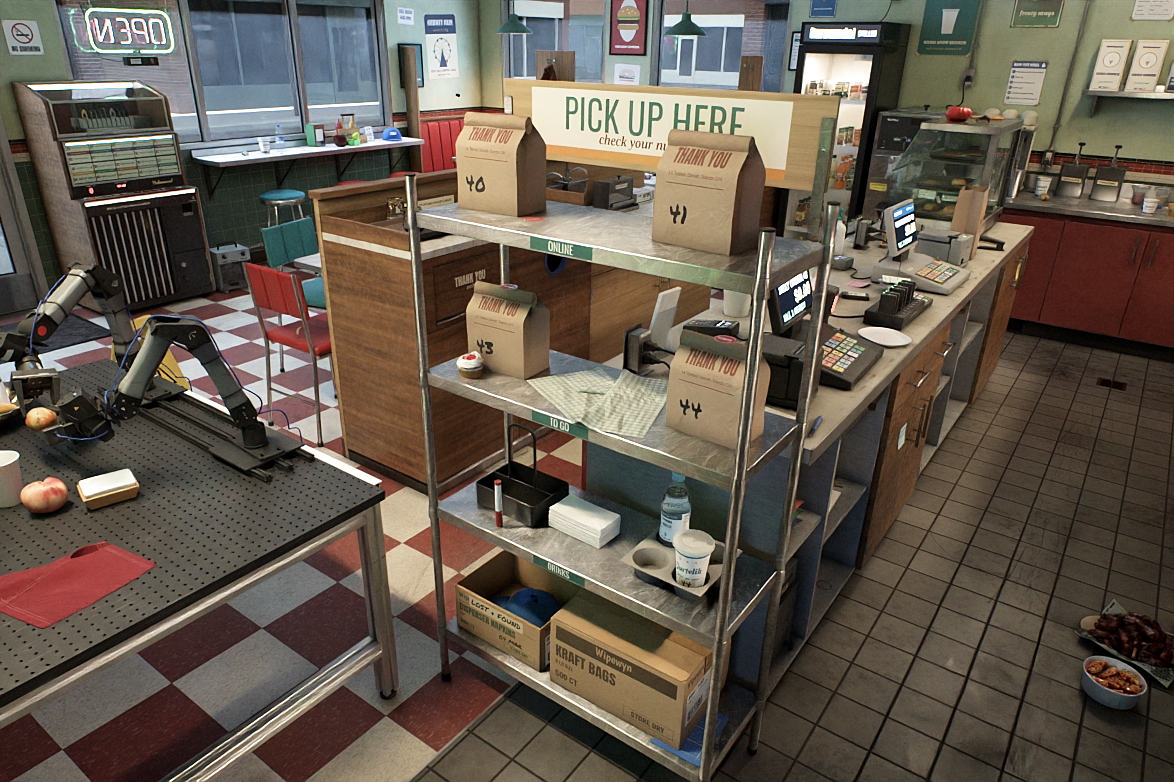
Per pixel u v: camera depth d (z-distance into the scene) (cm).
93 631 154.7
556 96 184.1
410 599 272.6
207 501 198.6
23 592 163.9
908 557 300.3
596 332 405.0
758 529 199.7
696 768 187.4
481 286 194.7
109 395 249.4
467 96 819.6
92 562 173.0
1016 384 458.0
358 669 216.1
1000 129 361.8
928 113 538.2
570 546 197.6
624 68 725.0
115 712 224.9
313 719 223.9
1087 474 361.8
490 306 192.7
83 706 226.7
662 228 155.5
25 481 205.8
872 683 240.4
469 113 179.5
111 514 192.4
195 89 600.3
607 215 180.5
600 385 188.7
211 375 204.4
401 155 769.2
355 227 304.7
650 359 219.1
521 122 171.7
